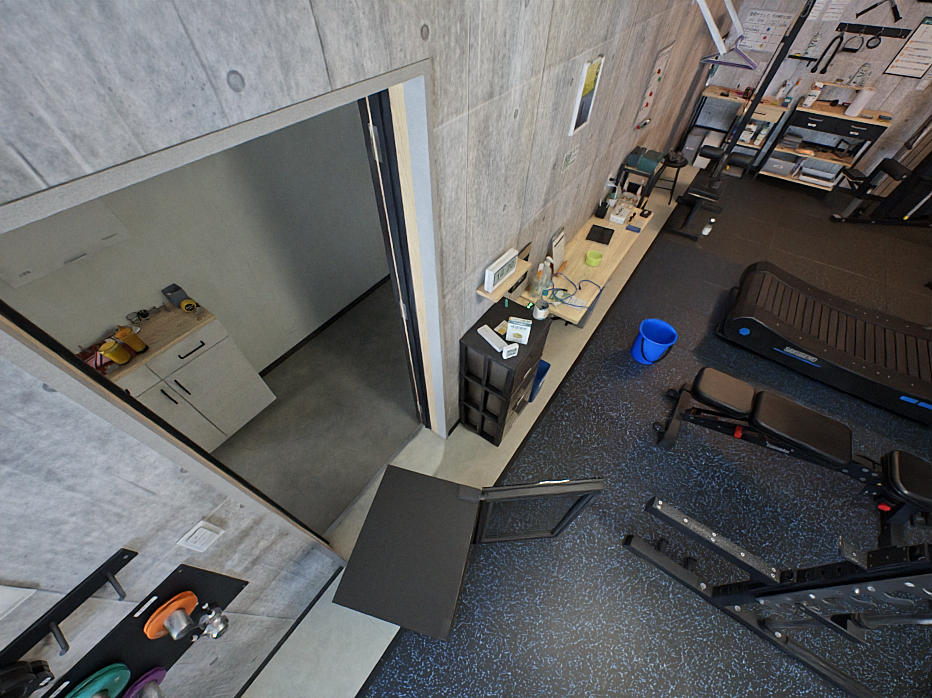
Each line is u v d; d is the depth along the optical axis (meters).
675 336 2.670
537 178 1.683
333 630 1.791
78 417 0.602
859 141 4.196
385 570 1.219
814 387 2.707
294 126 2.077
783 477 2.280
